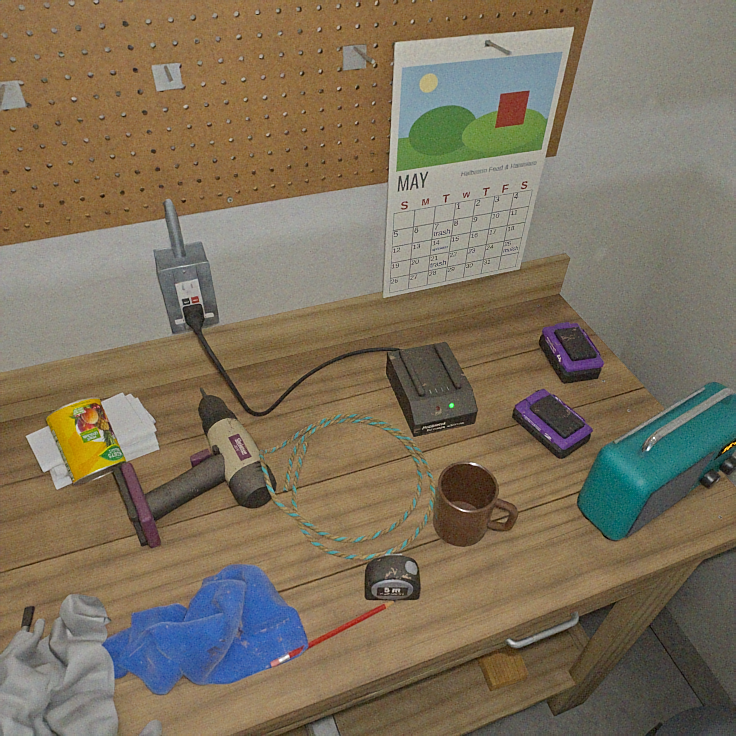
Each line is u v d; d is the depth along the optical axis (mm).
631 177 1176
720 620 1453
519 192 1031
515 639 965
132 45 715
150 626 751
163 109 799
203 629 718
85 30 688
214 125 811
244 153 852
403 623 802
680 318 1361
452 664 936
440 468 978
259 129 837
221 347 1075
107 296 953
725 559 1395
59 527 884
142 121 776
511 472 976
